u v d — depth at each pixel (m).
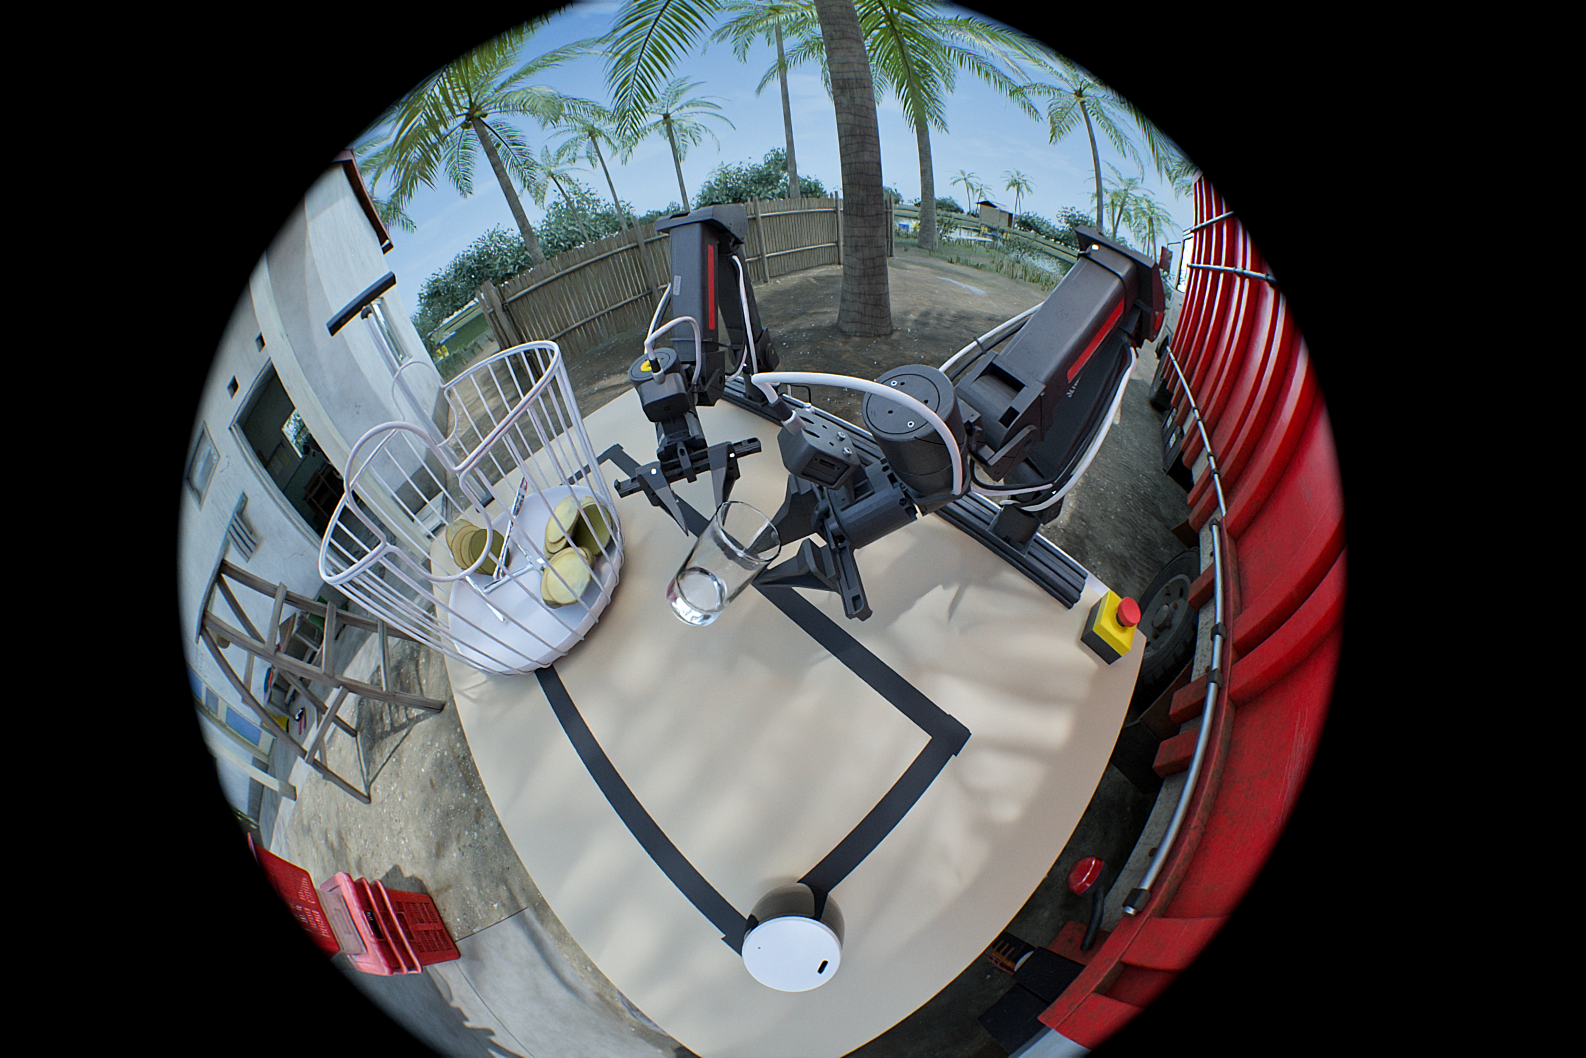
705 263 0.359
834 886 0.278
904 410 0.199
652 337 0.286
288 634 0.998
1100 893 0.207
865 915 0.252
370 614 1.564
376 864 0.602
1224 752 0.132
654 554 0.552
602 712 0.419
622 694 0.431
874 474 0.266
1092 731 0.306
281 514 0.896
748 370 0.671
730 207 0.333
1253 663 0.130
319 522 2.686
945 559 0.483
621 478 0.671
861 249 1.936
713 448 0.371
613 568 0.471
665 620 0.485
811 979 0.141
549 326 2.658
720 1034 0.157
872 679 0.406
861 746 0.365
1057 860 0.614
